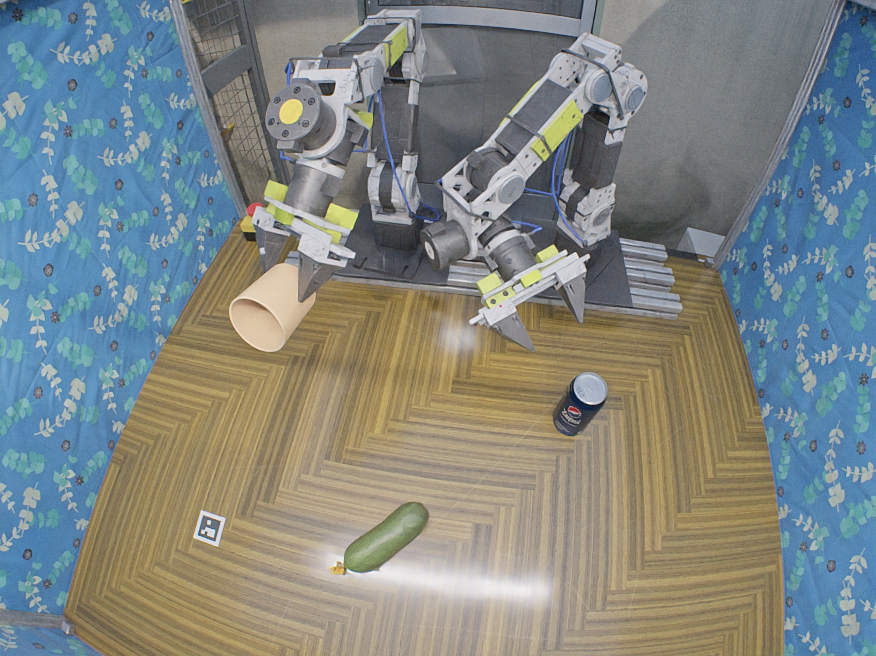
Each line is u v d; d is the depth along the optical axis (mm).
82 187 472
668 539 520
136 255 632
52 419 447
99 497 533
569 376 704
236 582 483
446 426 650
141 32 489
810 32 894
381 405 672
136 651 382
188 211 767
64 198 440
